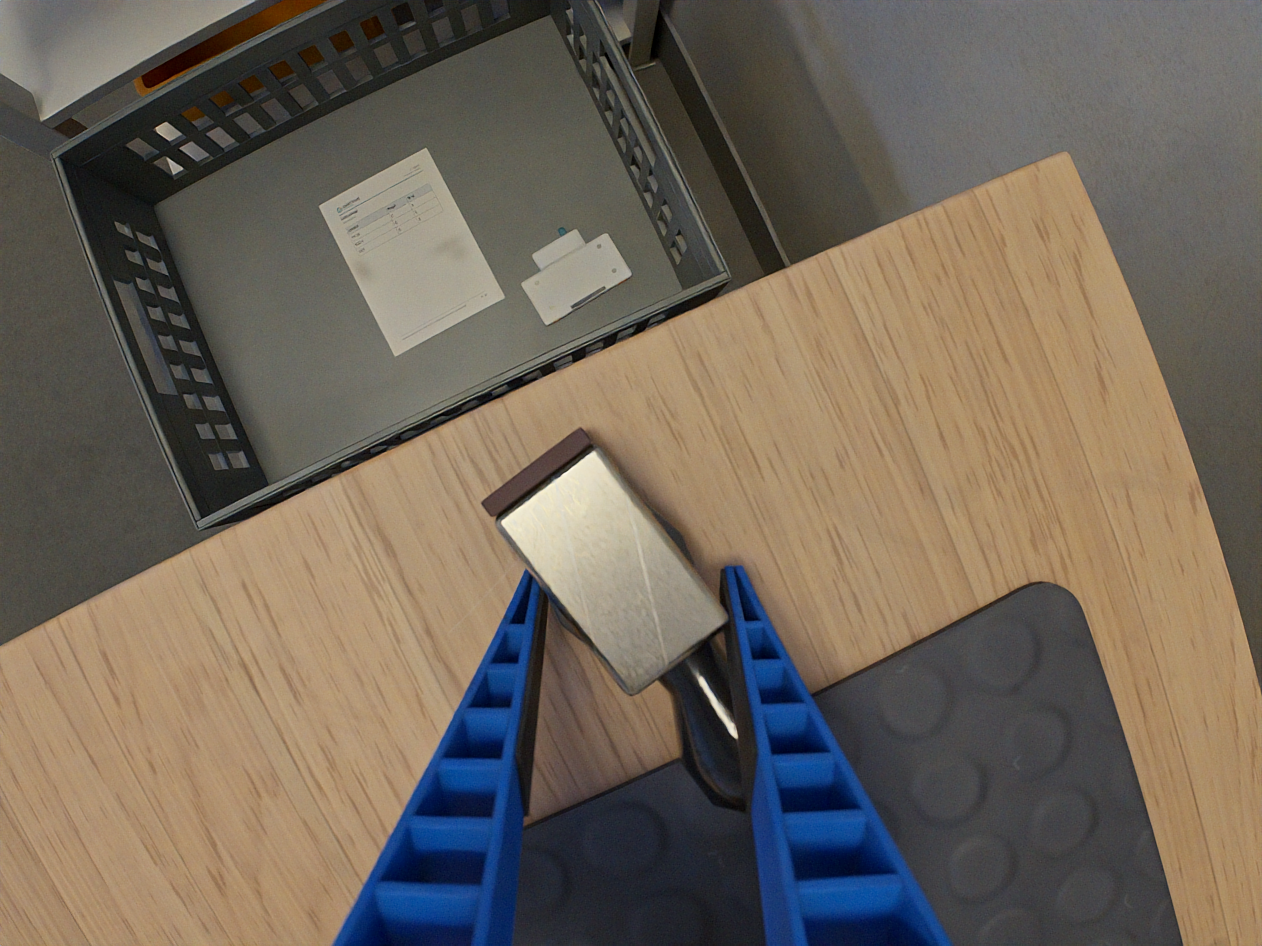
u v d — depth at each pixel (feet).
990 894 0.744
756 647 0.585
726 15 2.603
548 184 2.403
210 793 0.714
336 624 0.713
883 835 0.409
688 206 1.914
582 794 0.730
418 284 2.394
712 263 1.945
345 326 2.392
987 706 0.734
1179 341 1.333
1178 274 1.263
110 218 2.016
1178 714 0.757
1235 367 1.220
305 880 0.721
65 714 0.704
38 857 0.708
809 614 0.733
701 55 3.024
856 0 1.819
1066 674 0.737
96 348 3.411
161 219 2.349
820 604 0.733
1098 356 0.737
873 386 0.727
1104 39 1.164
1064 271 0.732
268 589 0.709
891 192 2.142
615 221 2.417
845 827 0.424
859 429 0.728
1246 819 0.768
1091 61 1.219
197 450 2.019
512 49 2.380
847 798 0.447
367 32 3.025
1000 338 0.731
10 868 0.707
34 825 0.707
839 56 2.040
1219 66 0.976
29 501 3.422
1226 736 0.761
